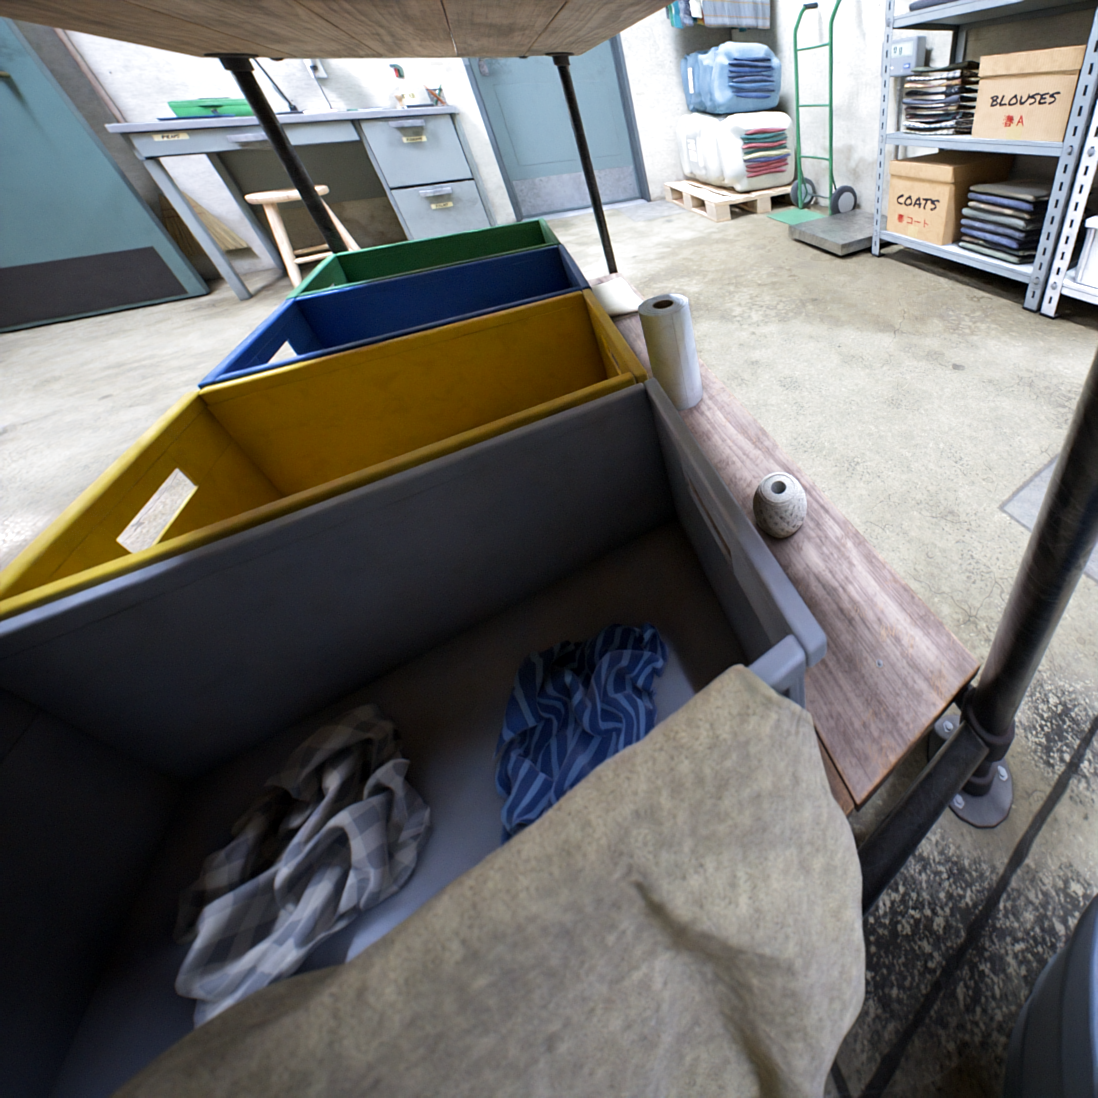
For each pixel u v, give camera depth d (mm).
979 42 1709
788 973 227
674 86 3095
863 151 2409
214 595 336
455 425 707
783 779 236
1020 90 1256
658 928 224
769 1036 237
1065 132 1196
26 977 261
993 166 1635
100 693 320
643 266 1996
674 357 755
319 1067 145
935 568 671
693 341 785
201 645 343
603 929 204
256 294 1949
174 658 337
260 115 937
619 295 1269
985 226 1490
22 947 263
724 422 772
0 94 1517
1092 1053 175
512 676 432
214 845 341
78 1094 255
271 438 581
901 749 377
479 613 473
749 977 231
